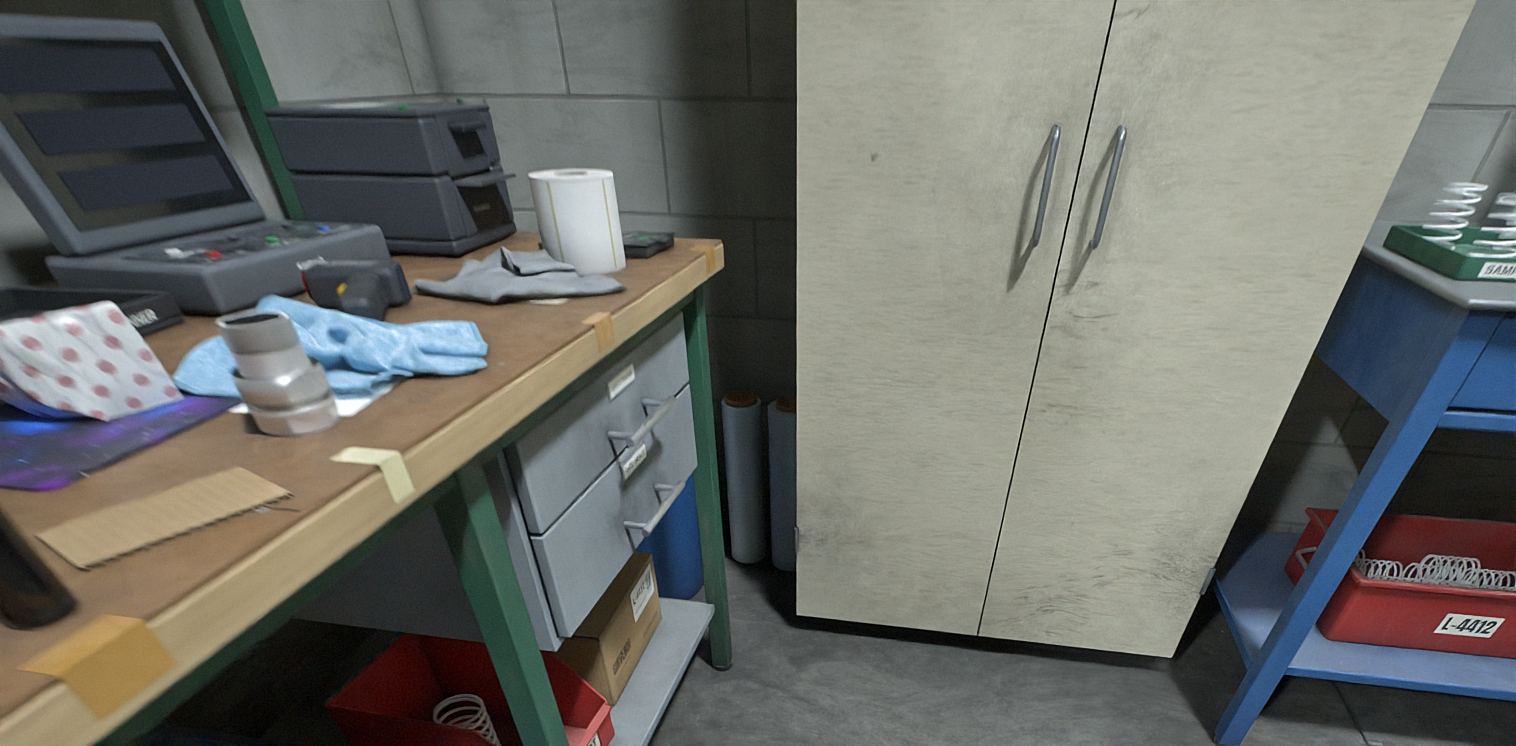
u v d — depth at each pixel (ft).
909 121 3.613
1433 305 3.406
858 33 3.430
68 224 2.558
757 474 6.219
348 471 1.657
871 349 4.370
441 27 4.910
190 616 1.297
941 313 4.166
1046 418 4.444
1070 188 3.669
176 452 1.734
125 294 2.521
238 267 2.608
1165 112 3.410
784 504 6.210
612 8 4.673
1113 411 4.343
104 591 1.281
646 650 4.795
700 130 5.019
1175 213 3.655
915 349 4.323
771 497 6.284
